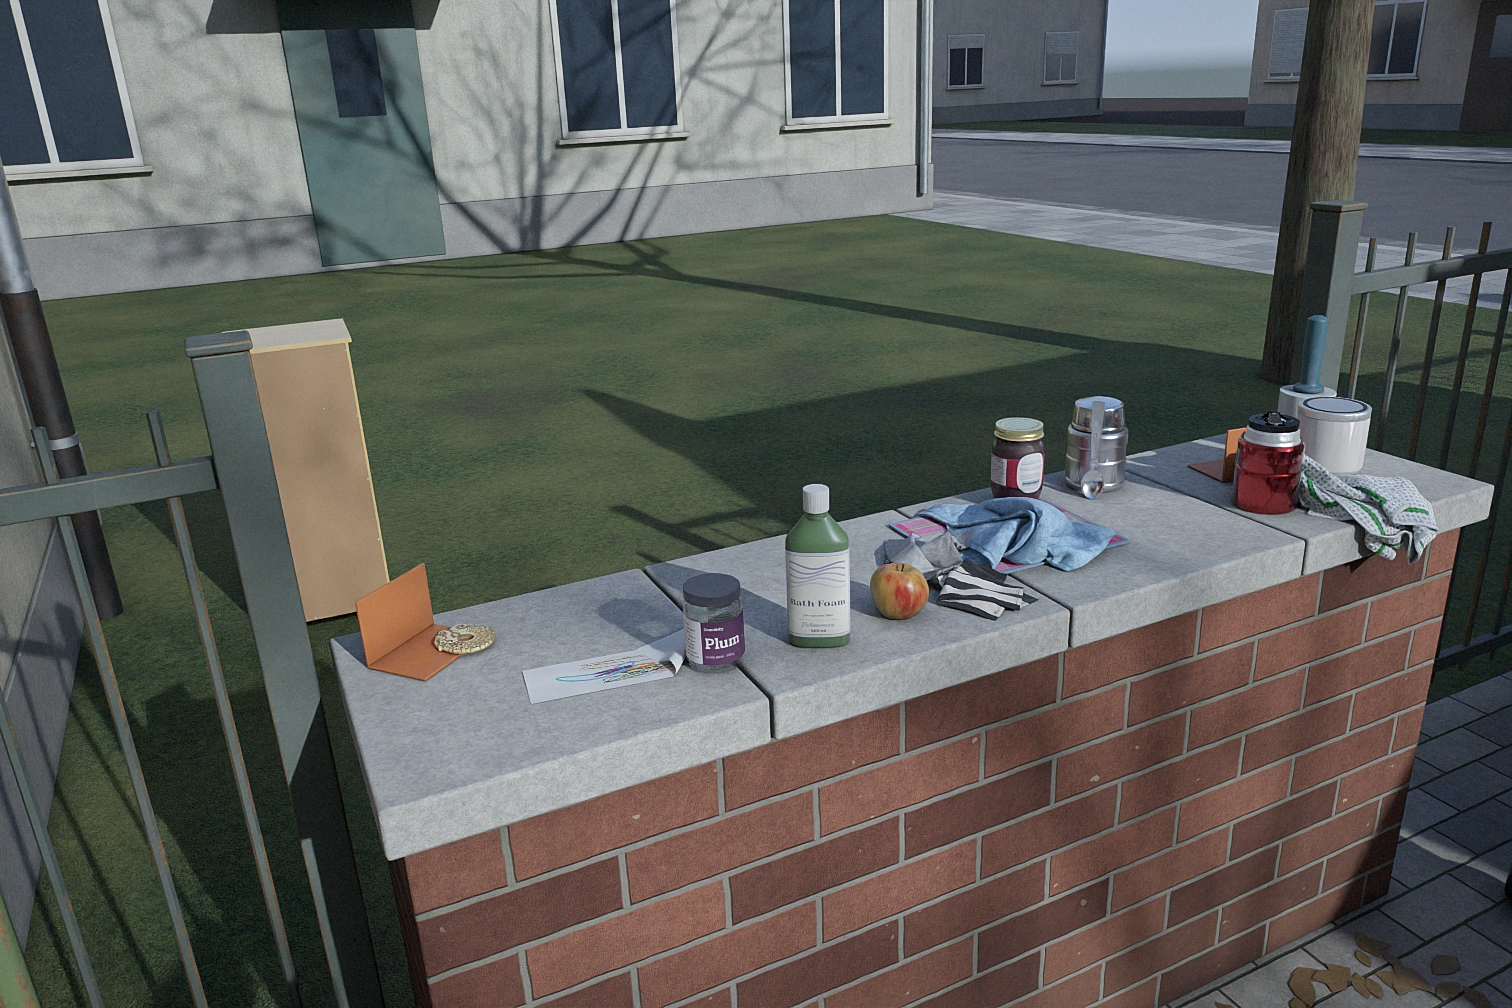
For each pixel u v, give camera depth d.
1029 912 1.610
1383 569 1.744
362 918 1.503
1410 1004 1.828
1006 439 1.694
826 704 1.281
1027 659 1.406
